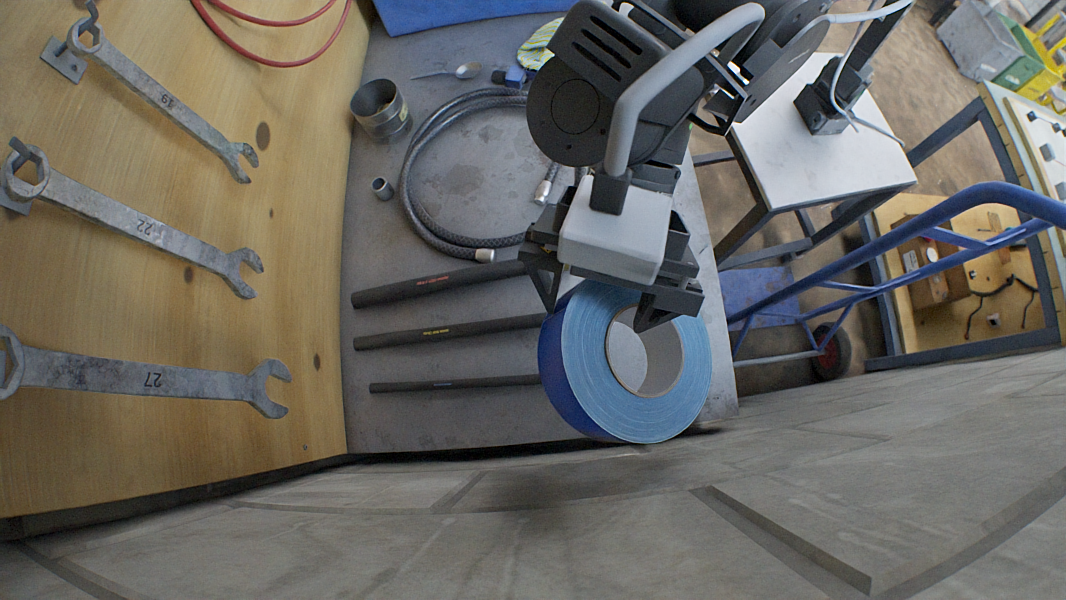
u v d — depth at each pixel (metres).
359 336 0.574
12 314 0.105
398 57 0.659
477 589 0.153
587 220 0.139
